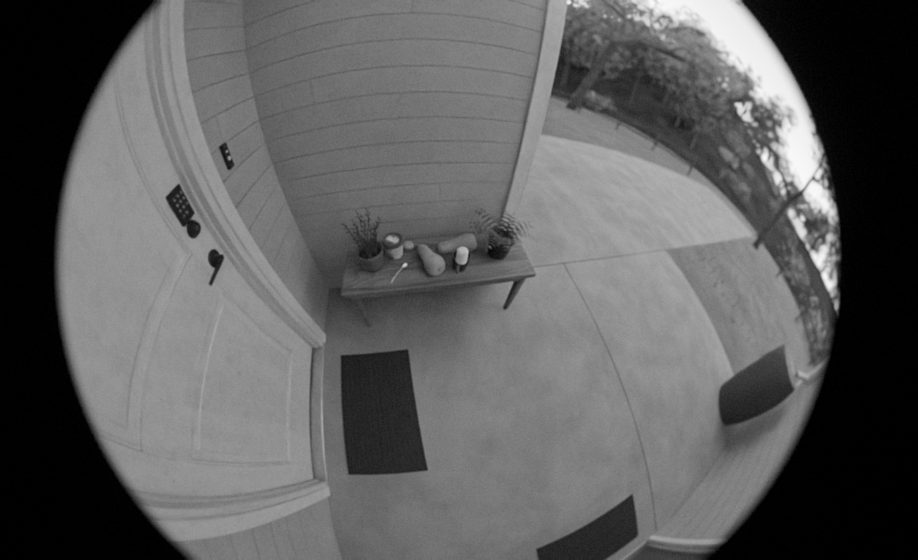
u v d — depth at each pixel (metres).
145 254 0.221
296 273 1.079
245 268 0.671
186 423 0.229
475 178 1.127
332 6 0.391
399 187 1.091
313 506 0.533
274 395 0.740
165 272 0.297
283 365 0.890
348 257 1.215
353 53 0.571
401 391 1.166
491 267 1.229
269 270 0.791
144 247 0.217
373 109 0.773
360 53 0.579
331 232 1.212
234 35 0.278
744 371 0.674
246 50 0.384
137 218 0.185
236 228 0.575
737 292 1.751
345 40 0.521
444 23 0.539
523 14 0.510
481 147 0.996
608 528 0.485
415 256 1.248
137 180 0.164
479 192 1.199
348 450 0.900
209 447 0.270
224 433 0.363
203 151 0.360
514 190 1.203
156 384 0.180
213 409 0.365
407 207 1.194
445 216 1.289
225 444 0.342
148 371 0.168
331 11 0.407
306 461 0.760
